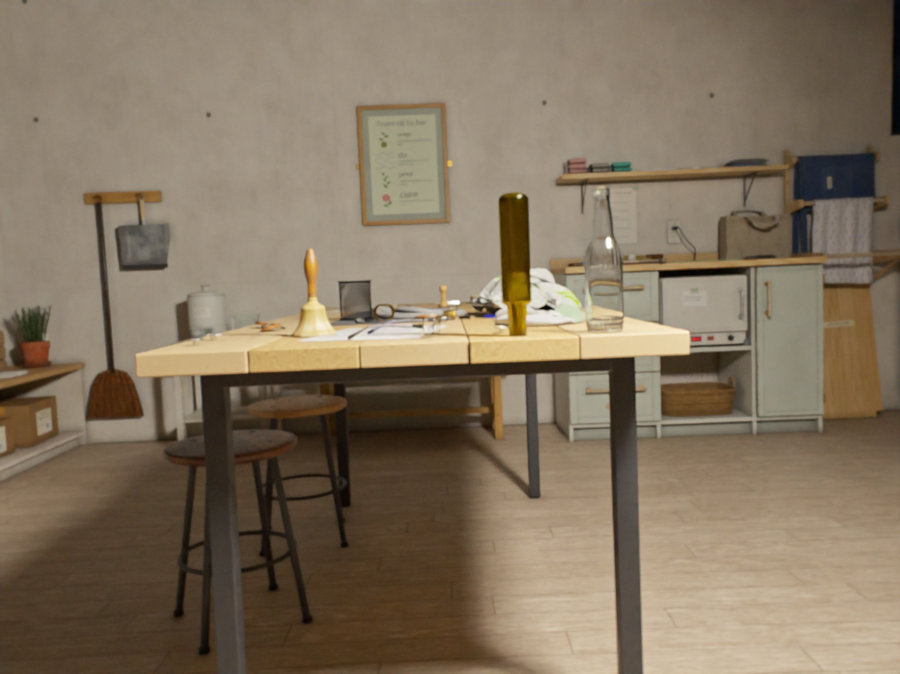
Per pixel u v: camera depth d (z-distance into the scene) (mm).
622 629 1348
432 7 4063
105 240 4132
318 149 4110
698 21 4086
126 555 2427
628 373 1315
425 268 4165
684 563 2170
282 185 4122
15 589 2198
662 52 4096
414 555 2311
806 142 4141
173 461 1781
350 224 4142
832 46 4105
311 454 3718
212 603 2031
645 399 3727
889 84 4124
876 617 1812
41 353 4007
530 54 4087
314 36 4066
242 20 4055
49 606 2067
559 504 2758
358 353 1170
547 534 2448
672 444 3624
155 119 4088
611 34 4085
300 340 1301
